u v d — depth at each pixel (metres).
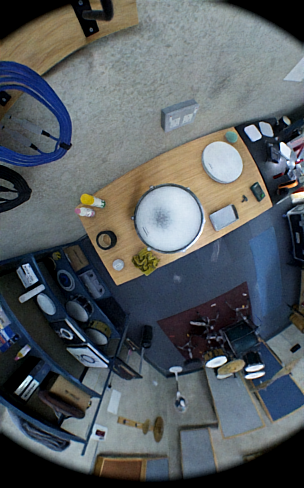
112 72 0.122
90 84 0.130
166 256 0.609
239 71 0.144
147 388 1.321
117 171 0.539
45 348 0.687
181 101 0.257
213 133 0.483
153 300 1.654
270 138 0.436
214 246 1.455
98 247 0.636
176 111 0.267
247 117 0.408
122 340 1.322
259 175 0.492
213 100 0.271
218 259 1.475
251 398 0.719
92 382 0.801
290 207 1.235
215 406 0.881
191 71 0.154
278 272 1.403
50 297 0.803
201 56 0.111
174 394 1.472
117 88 0.163
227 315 1.594
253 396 0.777
